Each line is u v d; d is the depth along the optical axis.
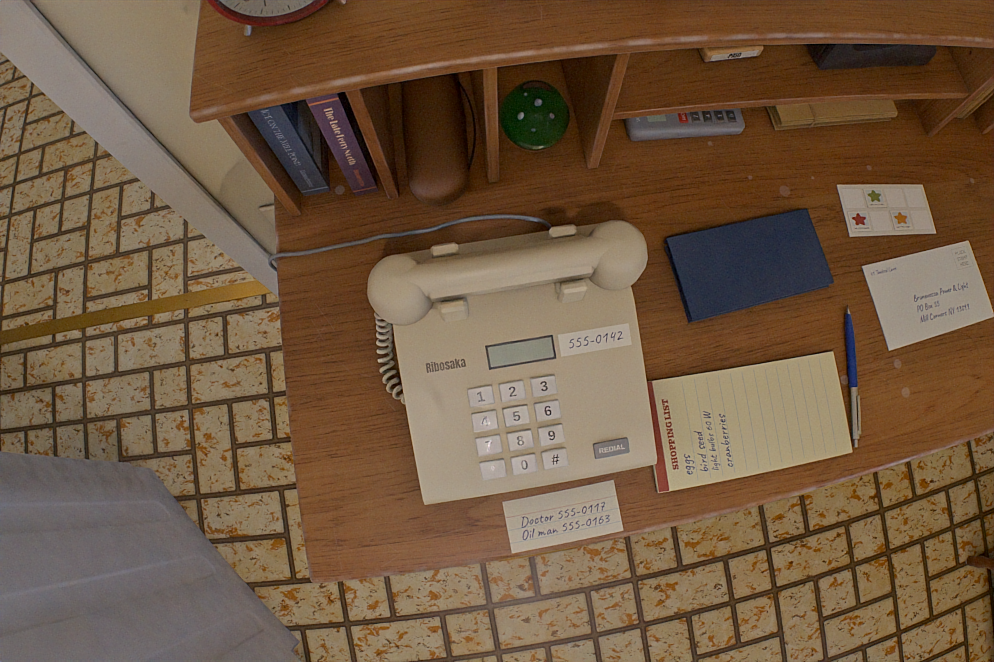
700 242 0.582
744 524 1.249
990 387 0.562
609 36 0.404
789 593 1.209
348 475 0.536
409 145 0.581
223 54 0.399
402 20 0.406
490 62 0.402
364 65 0.395
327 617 1.188
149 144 0.635
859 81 0.542
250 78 0.393
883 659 1.162
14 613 0.567
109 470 1.074
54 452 1.255
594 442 0.512
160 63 0.534
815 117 0.615
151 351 1.324
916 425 0.551
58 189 1.431
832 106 0.621
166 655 0.774
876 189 0.615
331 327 0.570
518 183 0.609
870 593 1.204
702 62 0.541
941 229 0.607
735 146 0.625
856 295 0.585
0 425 1.265
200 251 1.388
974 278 0.592
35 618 0.594
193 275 1.372
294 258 0.586
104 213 1.412
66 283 1.363
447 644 1.180
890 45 0.513
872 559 1.224
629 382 0.514
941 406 0.556
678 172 0.615
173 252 1.387
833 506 1.257
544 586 1.215
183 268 1.377
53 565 0.706
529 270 0.481
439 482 0.504
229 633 0.980
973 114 0.648
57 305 1.348
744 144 0.626
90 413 1.283
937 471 1.275
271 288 1.173
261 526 1.233
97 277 1.368
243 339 1.336
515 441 0.505
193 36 0.513
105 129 0.584
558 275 0.486
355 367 0.561
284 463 1.269
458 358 0.507
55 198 1.424
